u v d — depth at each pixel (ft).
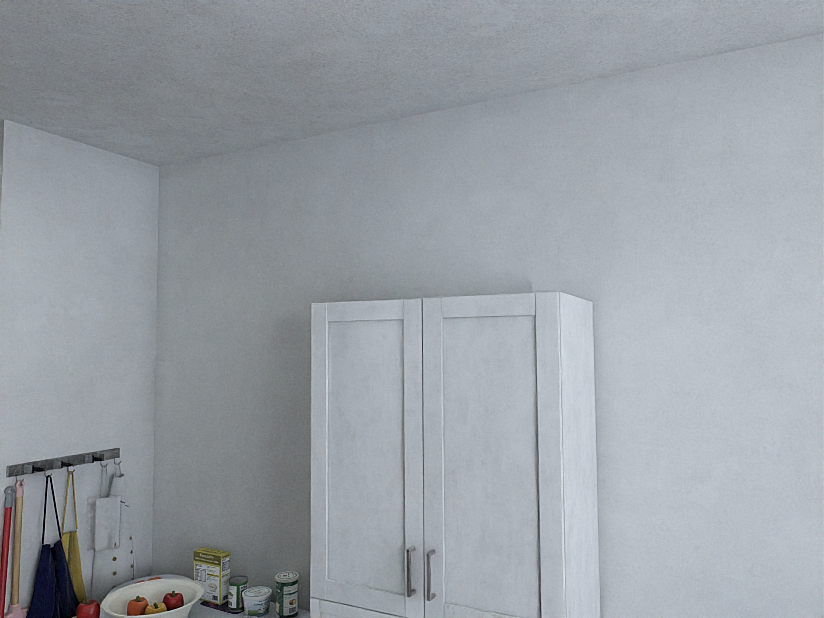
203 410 9.226
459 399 5.776
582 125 6.837
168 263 9.731
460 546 5.696
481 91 7.105
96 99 7.261
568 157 6.890
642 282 6.462
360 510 6.207
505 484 5.530
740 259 6.055
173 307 9.629
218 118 7.880
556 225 6.913
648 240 6.457
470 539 5.655
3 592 7.398
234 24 5.611
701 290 6.200
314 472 6.456
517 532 5.457
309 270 8.457
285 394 8.537
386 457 6.101
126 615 7.700
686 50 6.156
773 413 5.860
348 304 6.370
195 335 9.381
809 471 5.705
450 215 7.521
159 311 9.769
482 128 7.386
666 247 6.372
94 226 8.905
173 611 7.208
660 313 6.366
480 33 5.799
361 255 8.082
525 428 5.472
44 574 7.848
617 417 6.508
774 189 5.952
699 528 6.098
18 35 5.782
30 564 7.950
